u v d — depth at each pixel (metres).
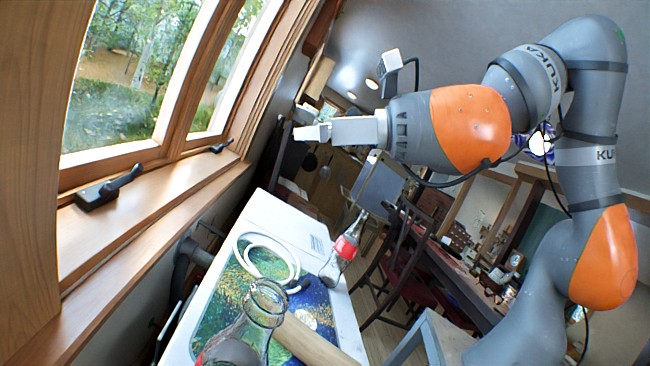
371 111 7.042
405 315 2.062
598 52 0.211
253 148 1.400
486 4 1.211
